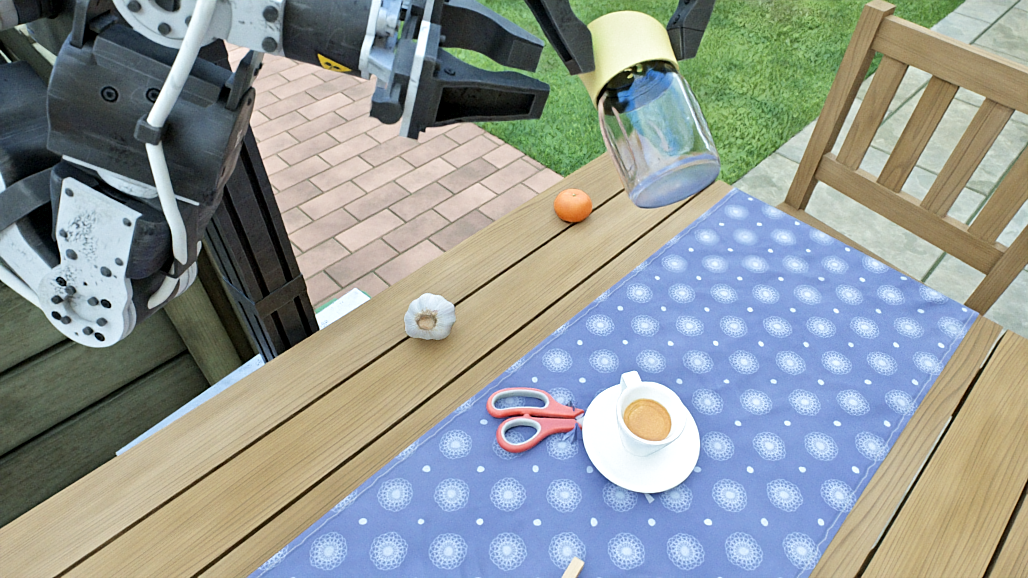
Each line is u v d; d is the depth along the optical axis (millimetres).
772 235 886
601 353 735
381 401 684
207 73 354
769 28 3028
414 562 568
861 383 715
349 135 2321
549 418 660
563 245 862
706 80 2664
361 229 1968
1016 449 663
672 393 612
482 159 2244
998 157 2330
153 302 420
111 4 344
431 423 667
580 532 590
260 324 710
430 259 1884
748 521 602
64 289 390
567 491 618
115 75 333
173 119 345
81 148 350
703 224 899
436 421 669
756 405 692
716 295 804
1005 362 742
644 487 606
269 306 690
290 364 714
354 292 1142
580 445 652
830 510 611
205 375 1261
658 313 780
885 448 659
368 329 752
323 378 702
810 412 687
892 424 679
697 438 639
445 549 576
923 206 1168
